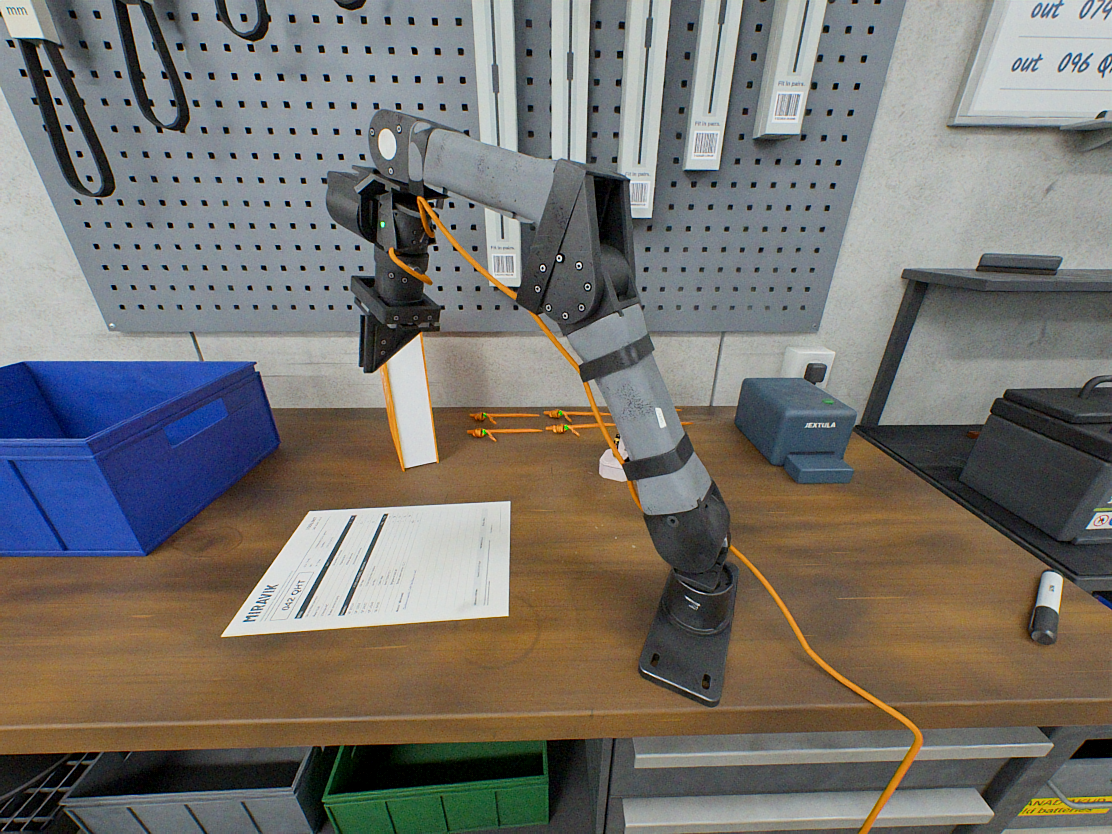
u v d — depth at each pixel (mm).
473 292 872
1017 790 529
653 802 521
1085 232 875
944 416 1047
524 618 467
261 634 447
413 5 681
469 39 701
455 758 950
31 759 976
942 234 868
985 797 555
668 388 995
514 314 893
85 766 1042
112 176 733
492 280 396
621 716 380
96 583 507
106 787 816
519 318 897
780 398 760
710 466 758
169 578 515
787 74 686
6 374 708
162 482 569
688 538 404
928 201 842
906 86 761
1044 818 956
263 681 401
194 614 469
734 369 980
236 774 920
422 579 514
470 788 777
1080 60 740
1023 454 701
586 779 921
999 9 705
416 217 462
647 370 386
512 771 929
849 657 427
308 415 944
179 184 777
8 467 485
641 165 735
